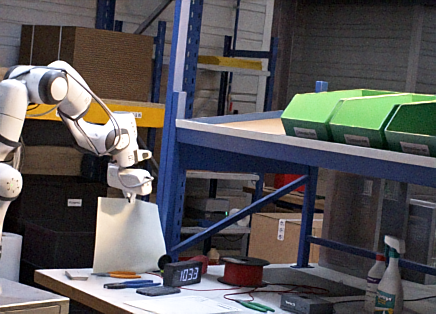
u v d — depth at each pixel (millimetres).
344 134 3059
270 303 3403
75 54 5801
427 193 11475
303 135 3220
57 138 6813
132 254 3645
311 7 12446
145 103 5883
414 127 2979
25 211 6103
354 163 3011
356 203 4323
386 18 11457
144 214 3700
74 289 3344
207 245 7567
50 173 6811
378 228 4031
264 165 4011
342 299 3598
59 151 6832
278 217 6076
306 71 12469
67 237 5764
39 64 6114
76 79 3214
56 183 6198
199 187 7541
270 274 3944
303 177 4132
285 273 4000
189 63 6029
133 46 6011
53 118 5553
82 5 6813
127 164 3570
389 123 2918
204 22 7398
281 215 6190
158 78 6509
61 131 6825
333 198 4244
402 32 11259
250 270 3659
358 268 4268
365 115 3172
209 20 7421
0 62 6519
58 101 3157
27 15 6592
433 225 4051
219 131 3519
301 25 12493
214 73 7499
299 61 12539
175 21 3753
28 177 6518
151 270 3728
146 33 7125
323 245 4075
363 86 11705
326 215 4245
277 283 3745
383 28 11487
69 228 6205
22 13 6570
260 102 7774
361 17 11767
